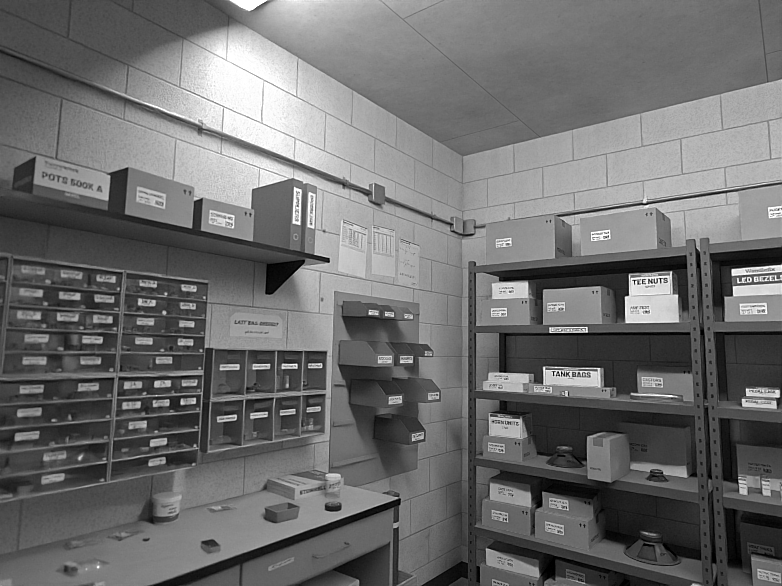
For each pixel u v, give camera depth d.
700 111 2.890
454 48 2.459
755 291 2.361
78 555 1.506
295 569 1.714
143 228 1.683
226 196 2.187
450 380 3.504
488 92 2.869
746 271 2.393
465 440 3.559
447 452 3.423
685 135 2.924
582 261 2.754
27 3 1.644
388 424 2.766
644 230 2.632
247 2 2.044
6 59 1.590
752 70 2.599
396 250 3.109
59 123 1.697
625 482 2.516
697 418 2.362
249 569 1.574
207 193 2.116
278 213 2.163
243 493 2.168
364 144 2.929
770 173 2.664
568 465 2.797
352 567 2.241
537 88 2.816
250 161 2.296
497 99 2.946
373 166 2.981
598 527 2.769
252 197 2.284
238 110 2.261
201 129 2.091
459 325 3.640
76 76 1.721
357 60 2.577
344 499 2.120
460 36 2.365
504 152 3.609
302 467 2.430
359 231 2.850
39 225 1.634
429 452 3.259
